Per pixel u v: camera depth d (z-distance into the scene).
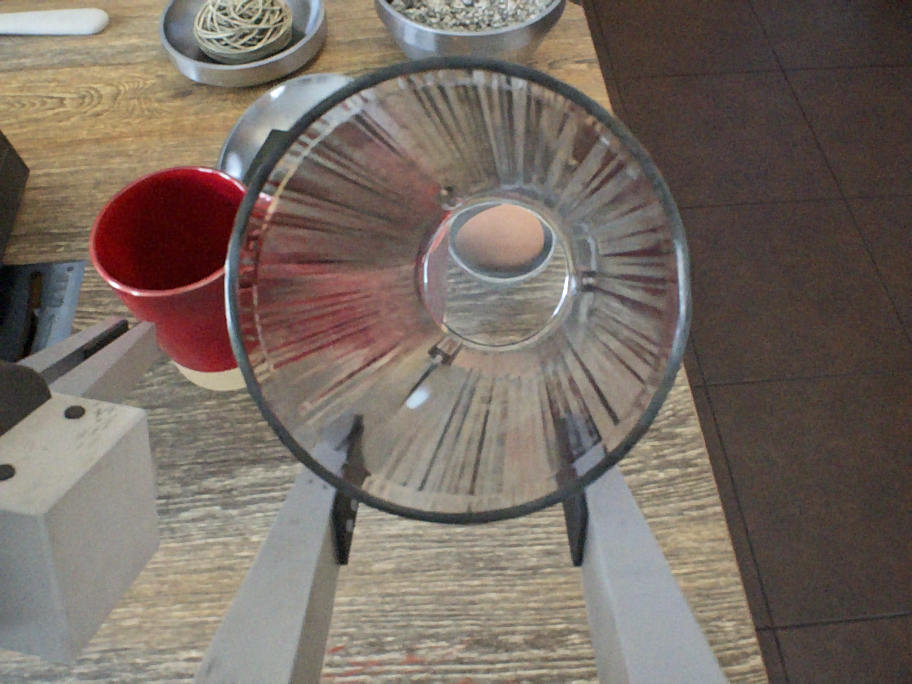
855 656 0.998
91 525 0.204
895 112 1.565
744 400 1.207
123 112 0.549
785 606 1.035
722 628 0.353
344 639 0.352
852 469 1.141
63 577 0.194
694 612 0.357
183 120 0.544
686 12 1.752
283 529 0.139
